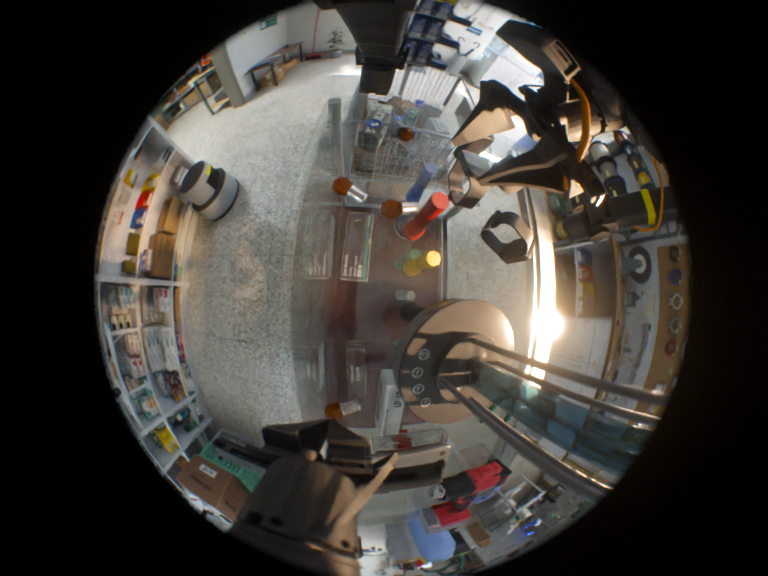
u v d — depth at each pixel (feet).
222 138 2.908
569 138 0.215
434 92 4.390
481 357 0.592
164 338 1.769
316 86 3.543
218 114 2.665
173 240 2.090
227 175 2.616
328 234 3.643
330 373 3.561
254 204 3.302
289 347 3.415
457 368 0.571
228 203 2.960
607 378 1.944
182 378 2.060
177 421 1.313
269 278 3.378
